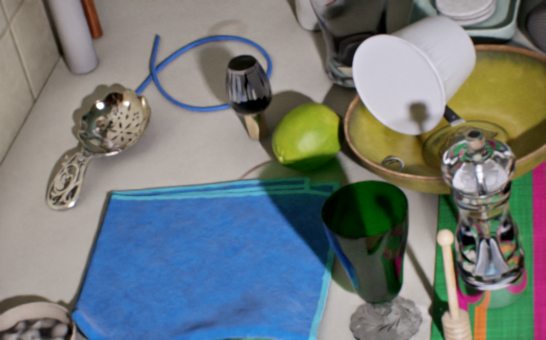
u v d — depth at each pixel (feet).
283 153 4.360
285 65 4.899
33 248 4.407
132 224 4.358
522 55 4.426
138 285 4.147
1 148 4.780
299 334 3.858
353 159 4.454
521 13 4.882
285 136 4.345
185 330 3.950
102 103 4.791
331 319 3.950
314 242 4.165
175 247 4.243
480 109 4.442
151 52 5.106
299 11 5.013
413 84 4.241
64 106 4.950
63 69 5.125
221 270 4.132
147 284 4.143
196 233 4.274
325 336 3.906
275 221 4.246
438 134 4.396
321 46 4.946
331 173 4.422
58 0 4.897
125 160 4.658
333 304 3.993
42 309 4.082
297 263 4.097
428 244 4.106
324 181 4.399
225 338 3.890
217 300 4.040
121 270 4.209
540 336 3.756
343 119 4.616
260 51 4.989
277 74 4.868
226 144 4.626
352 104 4.381
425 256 4.071
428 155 4.321
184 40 5.127
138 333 3.996
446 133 4.391
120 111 4.788
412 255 4.084
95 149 4.704
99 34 5.229
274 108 4.726
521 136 4.293
